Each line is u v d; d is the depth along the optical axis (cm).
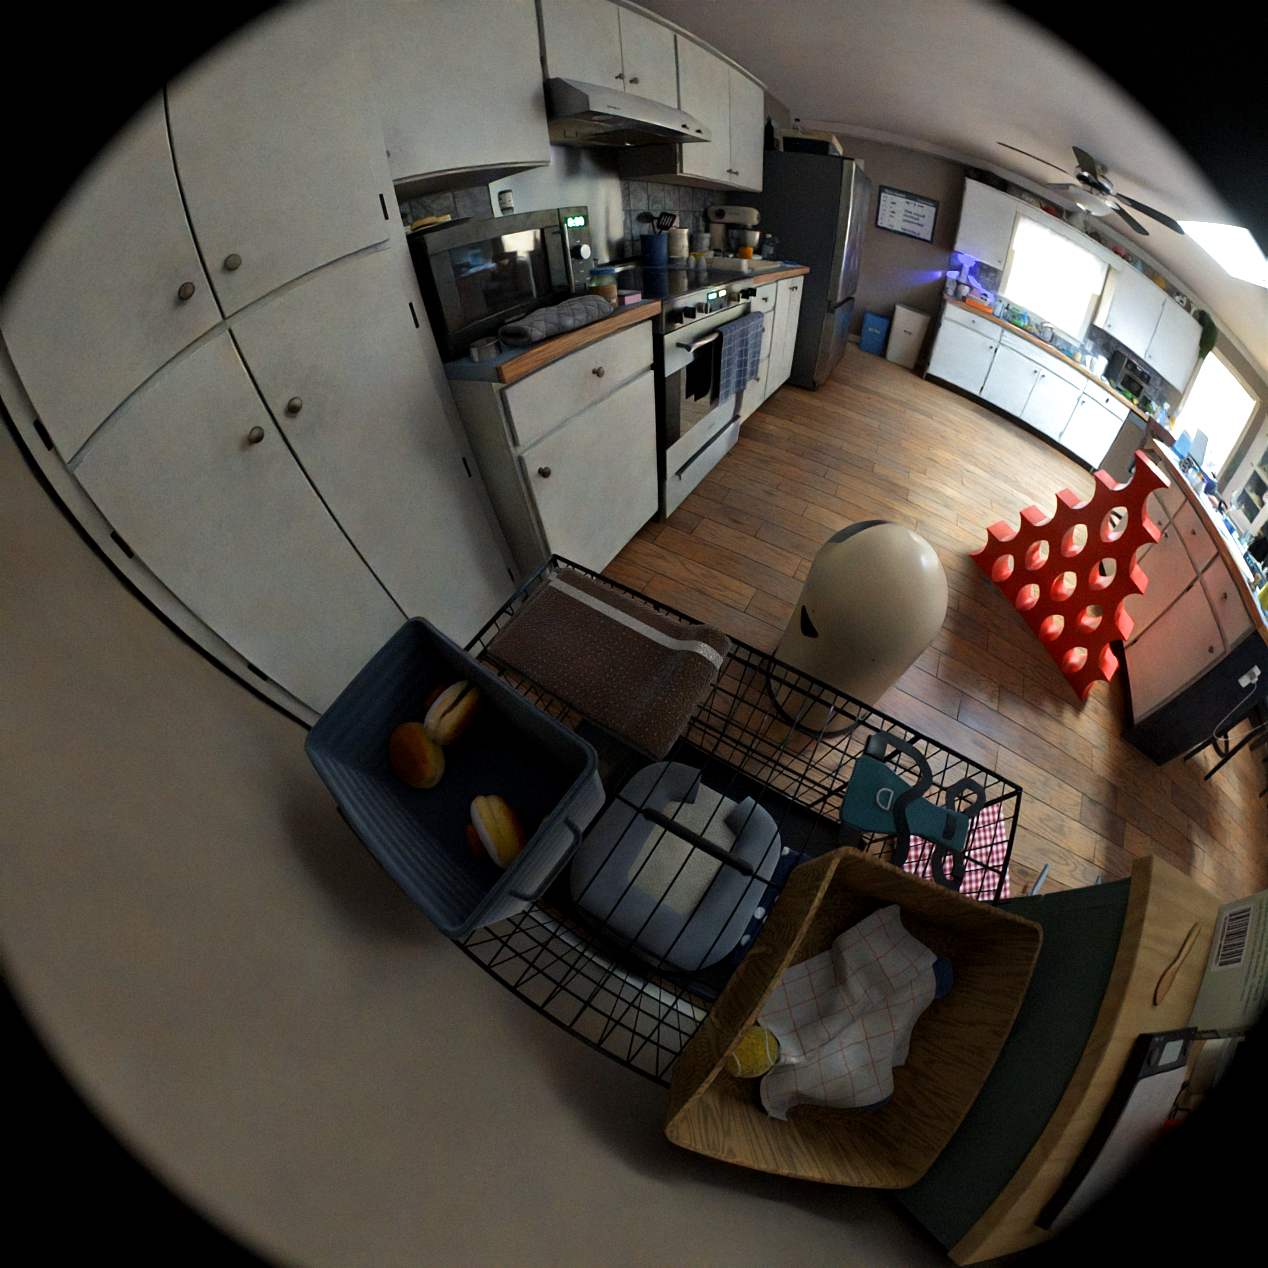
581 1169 13.7
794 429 213.2
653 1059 41.3
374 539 75.7
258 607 55.9
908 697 119.5
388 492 73.6
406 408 67.3
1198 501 54.2
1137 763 86.3
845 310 211.0
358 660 84.0
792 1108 24.5
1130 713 96.3
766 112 125.0
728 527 166.1
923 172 144.6
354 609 78.0
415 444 73.8
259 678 61.6
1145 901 11.9
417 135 32.9
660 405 122.0
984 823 88.9
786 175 128.5
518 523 105.4
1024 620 132.8
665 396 117.1
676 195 135.1
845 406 234.7
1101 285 104.3
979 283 201.5
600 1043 32.2
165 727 25.6
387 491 73.3
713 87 65.6
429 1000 28.7
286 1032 11.7
